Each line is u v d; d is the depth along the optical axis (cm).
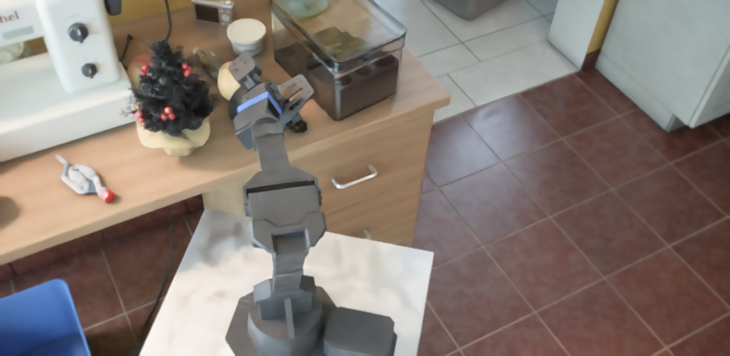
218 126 143.9
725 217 232.8
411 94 152.0
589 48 271.1
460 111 260.5
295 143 141.6
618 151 250.2
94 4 126.2
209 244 144.7
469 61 278.9
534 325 204.4
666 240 225.7
